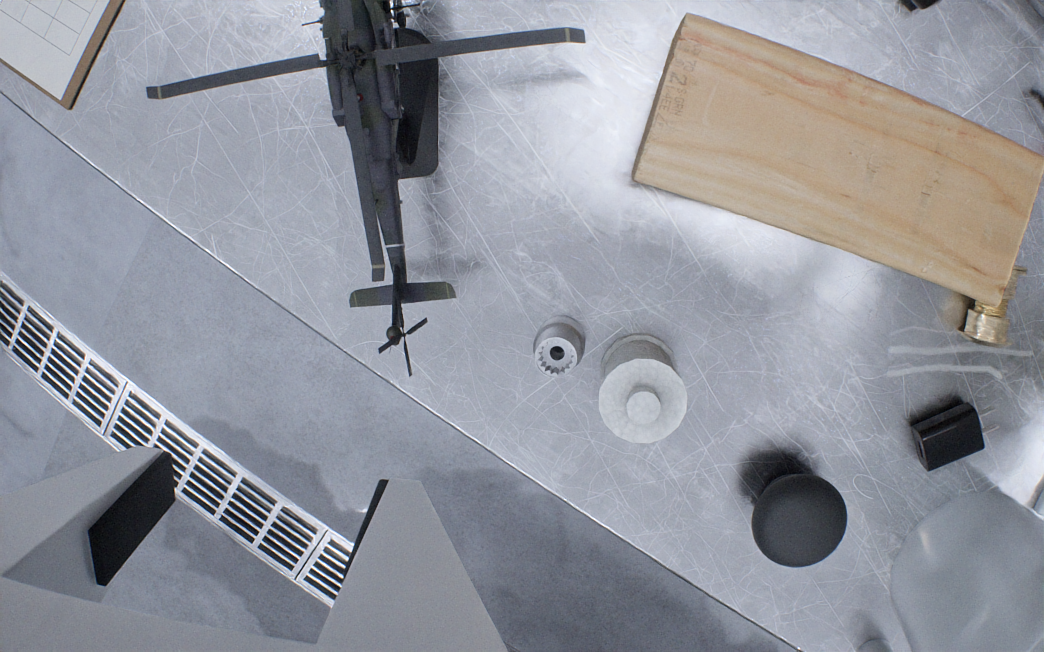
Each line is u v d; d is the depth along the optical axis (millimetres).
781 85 369
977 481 495
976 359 478
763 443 501
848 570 516
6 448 1559
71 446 1537
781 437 499
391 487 139
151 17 472
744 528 514
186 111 485
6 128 1399
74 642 51
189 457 1514
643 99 462
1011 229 373
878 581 516
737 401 496
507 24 459
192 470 1520
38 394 1519
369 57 371
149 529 132
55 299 1468
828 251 472
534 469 517
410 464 1474
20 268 1461
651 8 450
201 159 491
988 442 489
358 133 386
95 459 1537
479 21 460
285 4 465
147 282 1442
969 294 385
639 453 509
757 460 504
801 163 377
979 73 439
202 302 1441
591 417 506
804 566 467
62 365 1499
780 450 501
